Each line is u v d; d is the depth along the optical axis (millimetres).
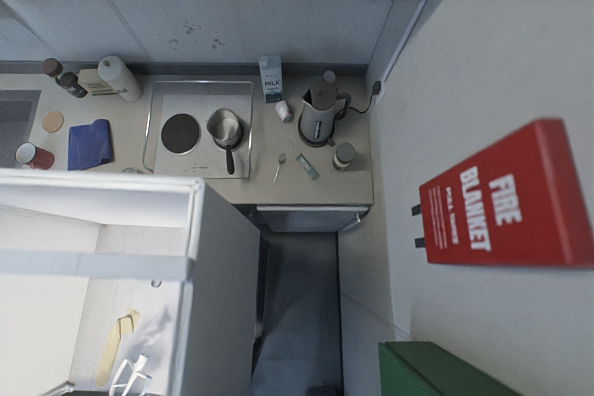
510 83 370
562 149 286
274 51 987
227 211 553
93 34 911
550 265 281
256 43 950
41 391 878
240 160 995
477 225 389
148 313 1040
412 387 409
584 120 277
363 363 1128
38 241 850
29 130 1024
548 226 282
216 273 487
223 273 537
